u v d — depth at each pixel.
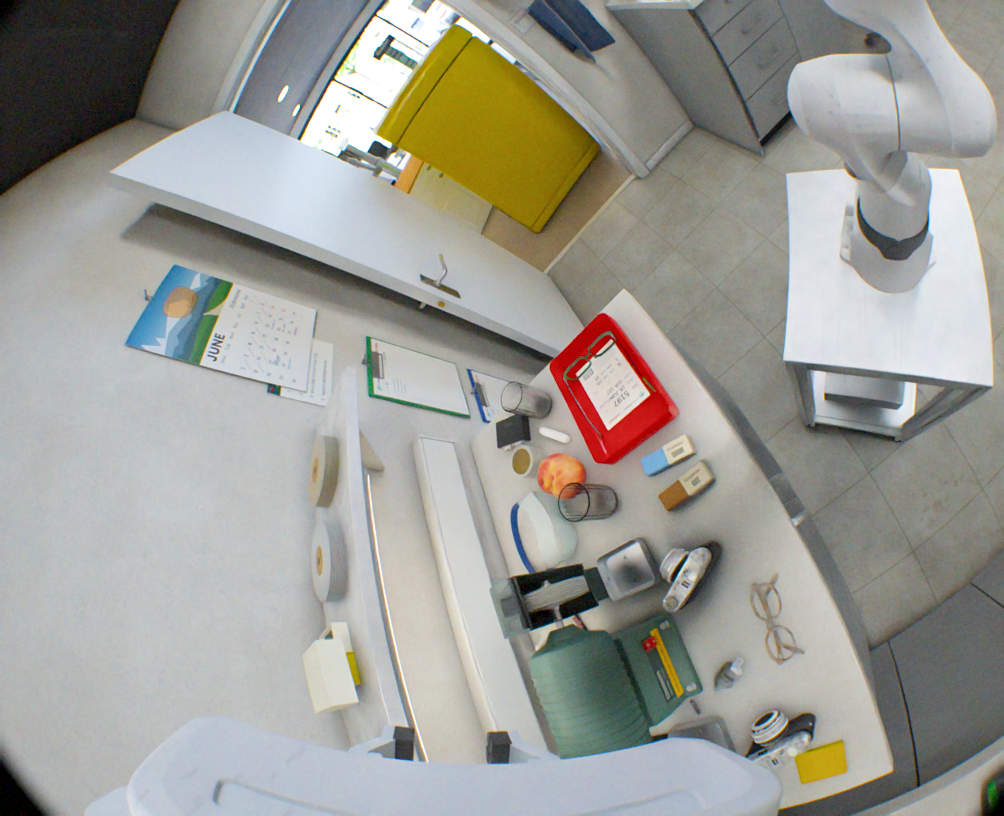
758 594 0.391
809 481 0.995
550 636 0.427
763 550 0.412
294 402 0.680
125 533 0.301
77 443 0.294
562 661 0.370
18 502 0.164
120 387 0.401
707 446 0.519
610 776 0.077
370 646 0.321
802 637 0.326
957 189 0.261
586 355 0.695
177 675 0.241
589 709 0.327
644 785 0.069
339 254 0.850
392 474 0.742
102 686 0.145
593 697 0.336
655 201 1.766
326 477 0.480
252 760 0.053
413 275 1.044
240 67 0.825
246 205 0.702
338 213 0.991
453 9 0.991
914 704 0.250
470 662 0.524
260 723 0.275
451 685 0.497
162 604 0.289
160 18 0.436
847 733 0.209
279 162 0.953
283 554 0.477
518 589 0.416
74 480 0.266
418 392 0.962
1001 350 0.482
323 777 0.059
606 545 0.605
